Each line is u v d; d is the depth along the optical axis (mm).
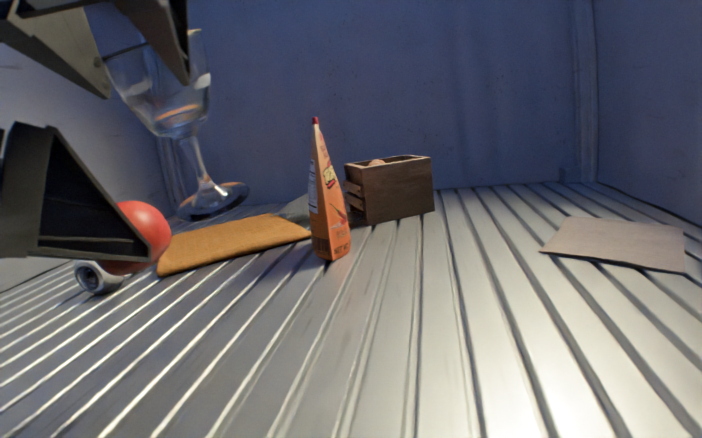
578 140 752
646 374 209
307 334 316
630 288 308
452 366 250
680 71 432
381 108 832
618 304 287
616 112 638
